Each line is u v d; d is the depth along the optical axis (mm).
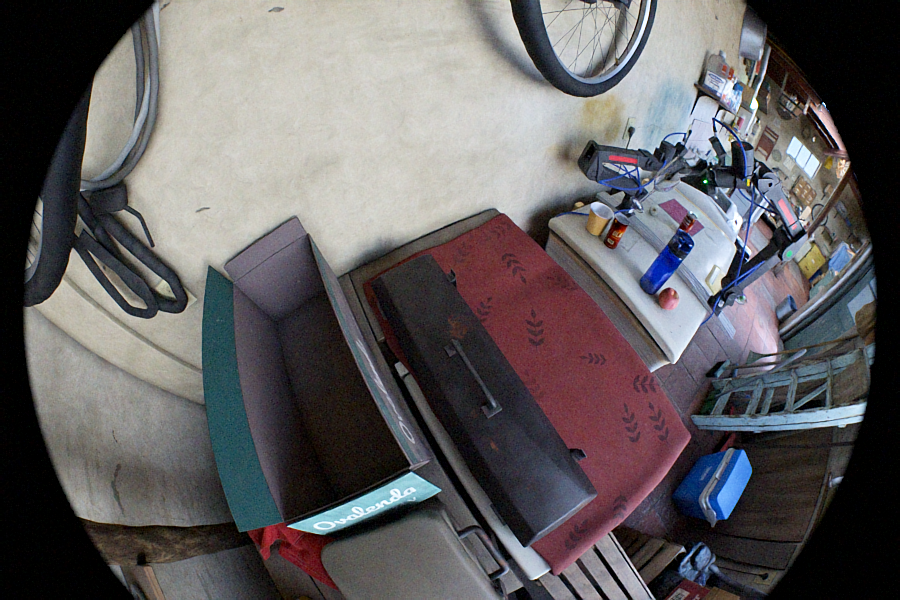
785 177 1424
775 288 1547
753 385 829
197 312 473
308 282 616
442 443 467
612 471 391
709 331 1435
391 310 537
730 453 698
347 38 248
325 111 351
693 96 700
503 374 438
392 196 602
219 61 150
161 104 125
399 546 261
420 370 473
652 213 835
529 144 662
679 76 548
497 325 587
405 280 556
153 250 288
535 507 314
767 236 2115
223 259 441
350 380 539
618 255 732
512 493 332
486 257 693
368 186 543
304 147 387
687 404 1193
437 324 497
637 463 387
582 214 837
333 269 678
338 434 476
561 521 306
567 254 839
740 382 945
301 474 351
